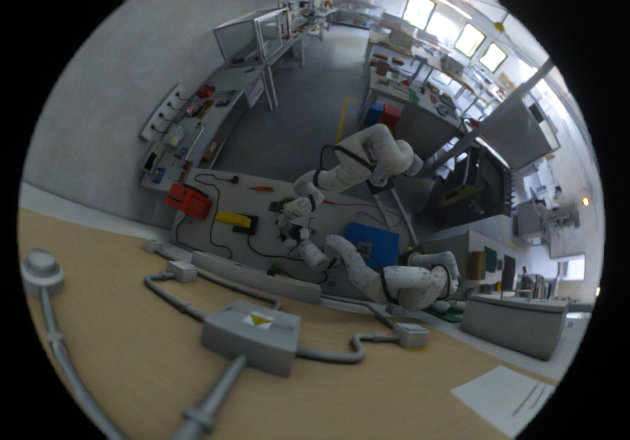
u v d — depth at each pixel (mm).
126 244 373
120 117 527
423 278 418
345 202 943
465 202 1078
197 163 1059
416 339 278
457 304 653
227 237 901
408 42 1393
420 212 1706
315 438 63
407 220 911
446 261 561
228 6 575
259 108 2096
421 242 1514
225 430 51
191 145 1060
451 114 1155
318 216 927
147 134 884
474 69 2552
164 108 930
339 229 915
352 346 280
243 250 890
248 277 620
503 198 797
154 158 991
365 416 93
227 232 906
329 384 155
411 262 838
